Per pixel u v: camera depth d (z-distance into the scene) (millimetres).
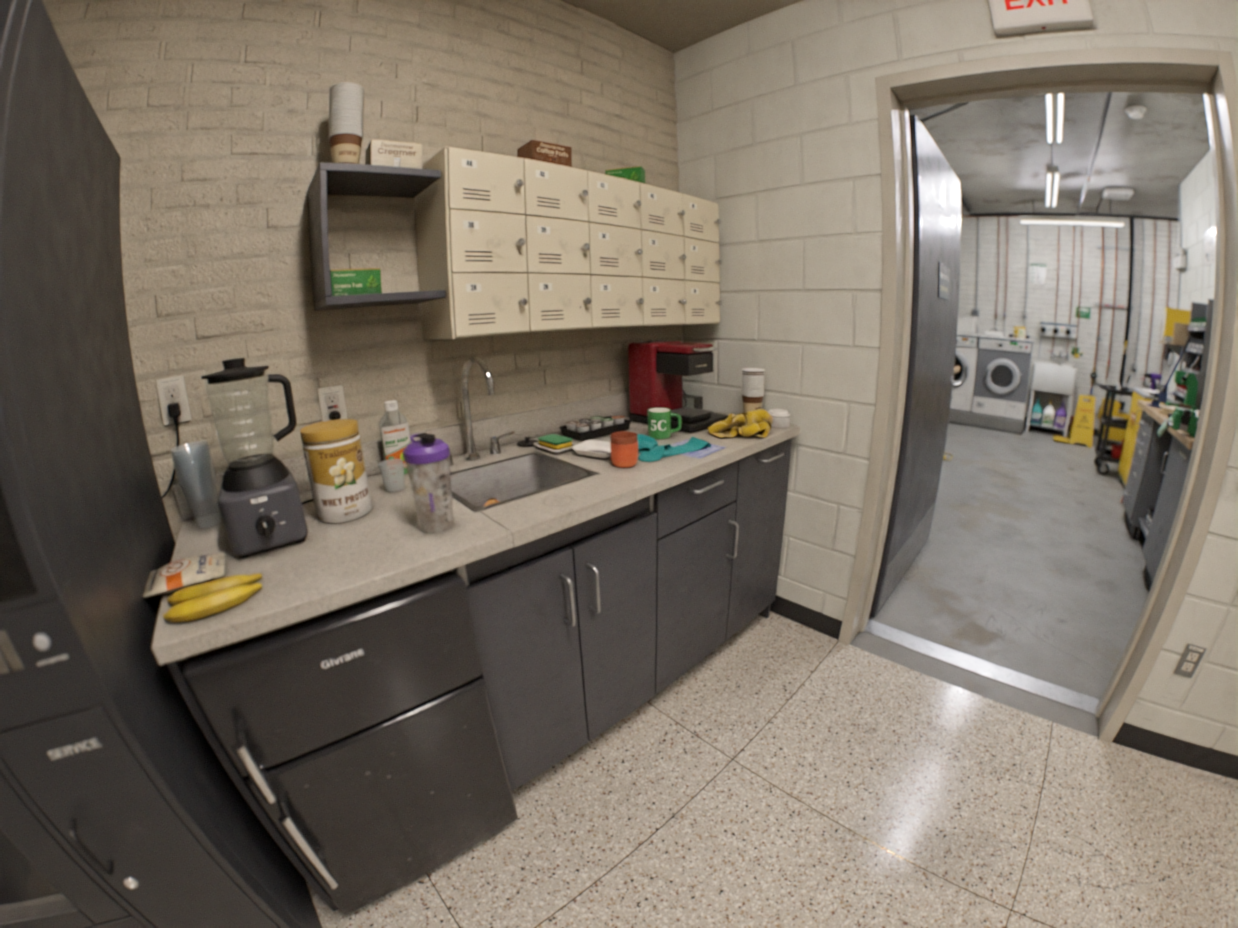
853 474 1663
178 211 832
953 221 1955
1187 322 2378
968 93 1126
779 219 1670
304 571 760
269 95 901
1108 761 920
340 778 719
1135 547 2083
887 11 1136
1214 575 754
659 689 1481
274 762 629
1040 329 4918
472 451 1428
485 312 1219
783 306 1747
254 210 959
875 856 898
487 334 1249
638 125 1757
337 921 736
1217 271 719
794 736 1354
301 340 1116
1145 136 1919
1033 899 636
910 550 2201
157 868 375
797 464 1841
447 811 904
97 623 397
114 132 666
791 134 1539
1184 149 1823
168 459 921
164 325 866
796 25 1379
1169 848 554
